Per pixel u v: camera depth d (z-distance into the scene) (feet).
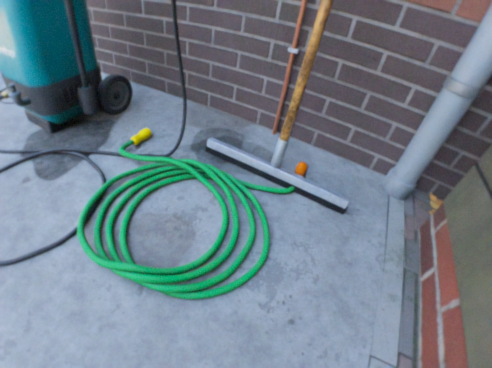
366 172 2.700
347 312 1.536
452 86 1.685
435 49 1.807
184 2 2.601
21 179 2.021
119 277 1.537
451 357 1.114
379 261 1.854
